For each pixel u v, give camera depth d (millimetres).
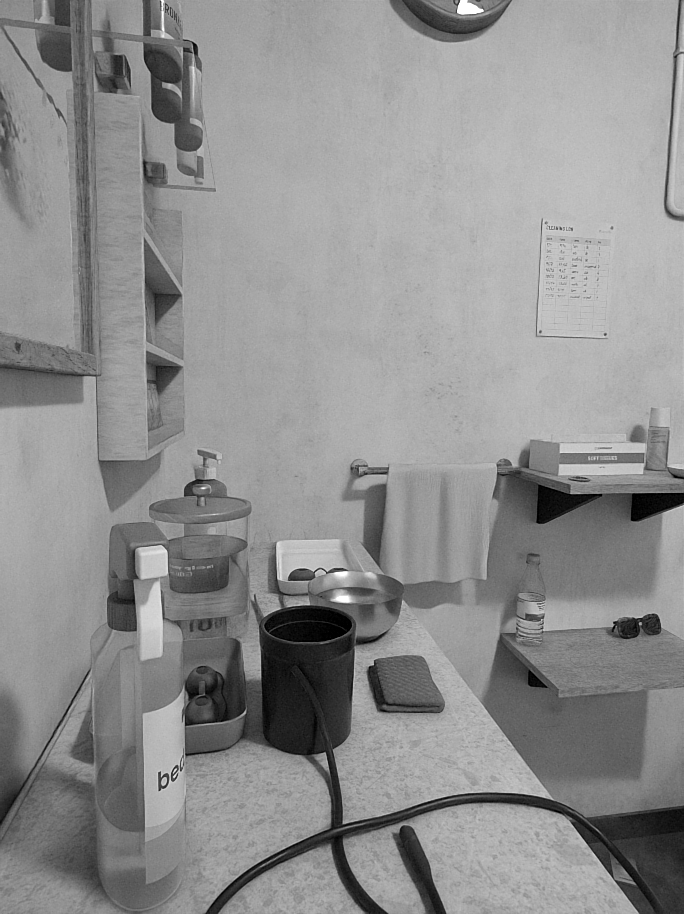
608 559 1425
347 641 477
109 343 665
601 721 1472
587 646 1328
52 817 399
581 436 1274
